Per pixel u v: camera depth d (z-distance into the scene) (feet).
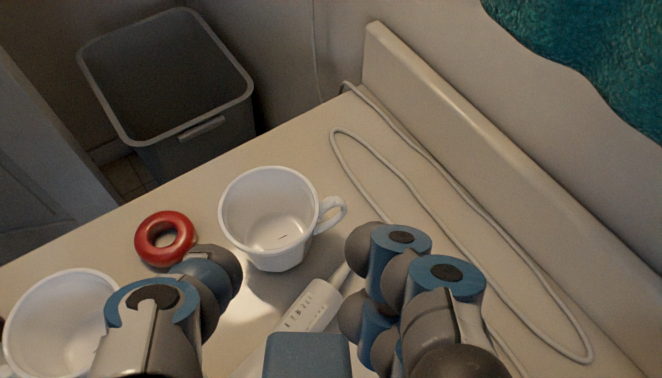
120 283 1.451
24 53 3.663
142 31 3.558
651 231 1.139
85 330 1.358
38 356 1.201
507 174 1.383
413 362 0.376
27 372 1.097
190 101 4.321
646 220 1.135
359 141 1.725
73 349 1.331
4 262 4.082
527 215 1.401
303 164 1.686
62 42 3.771
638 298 1.187
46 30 3.631
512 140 1.399
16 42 3.568
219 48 3.401
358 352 0.573
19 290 1.437
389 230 0.538
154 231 1.499
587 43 0.696
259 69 3.217
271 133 1.757
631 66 0.654
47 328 1.262
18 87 2.541
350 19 1.845
